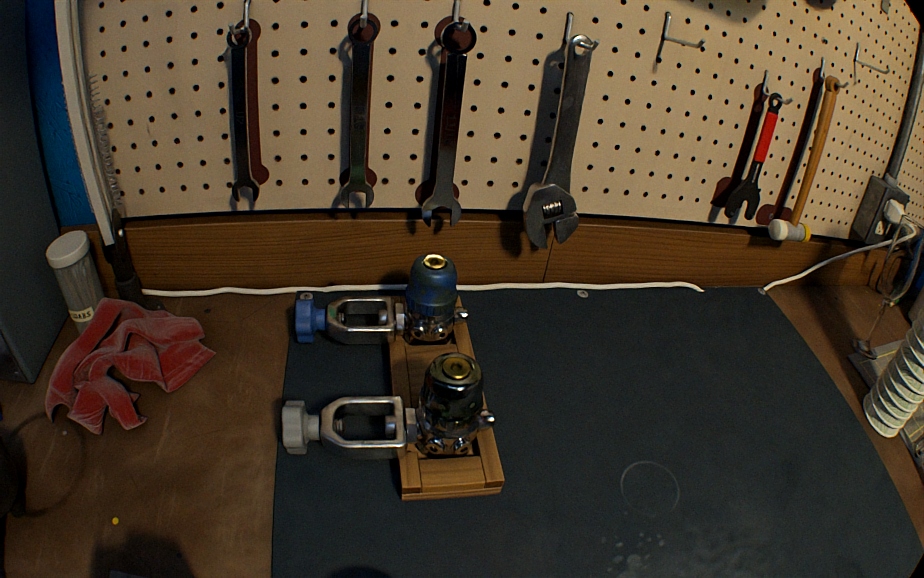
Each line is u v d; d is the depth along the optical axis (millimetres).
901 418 368
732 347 507
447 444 336
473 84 408
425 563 297
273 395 403
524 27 379
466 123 431
